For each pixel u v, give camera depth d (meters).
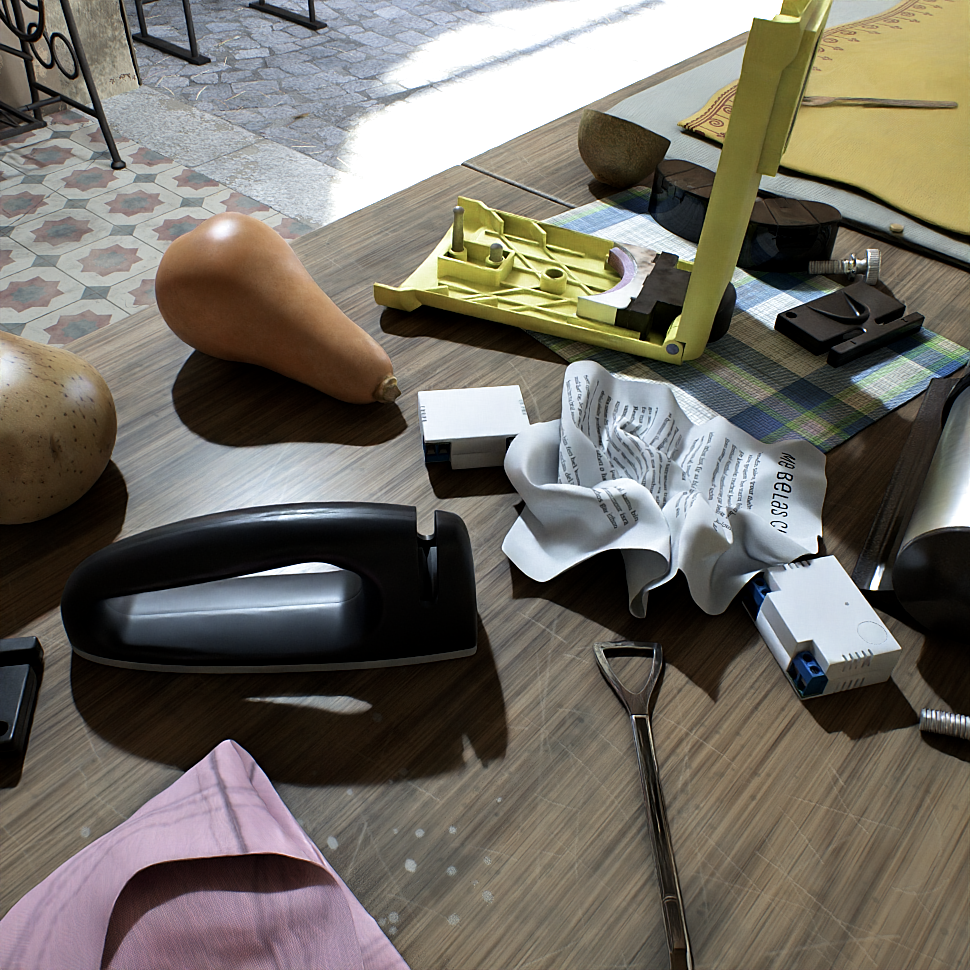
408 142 2.690
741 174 0.381
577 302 0.488
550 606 0.347
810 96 0.691
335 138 2.698
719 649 0.334
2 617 0.338
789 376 0.455
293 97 2.921
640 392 0.420
